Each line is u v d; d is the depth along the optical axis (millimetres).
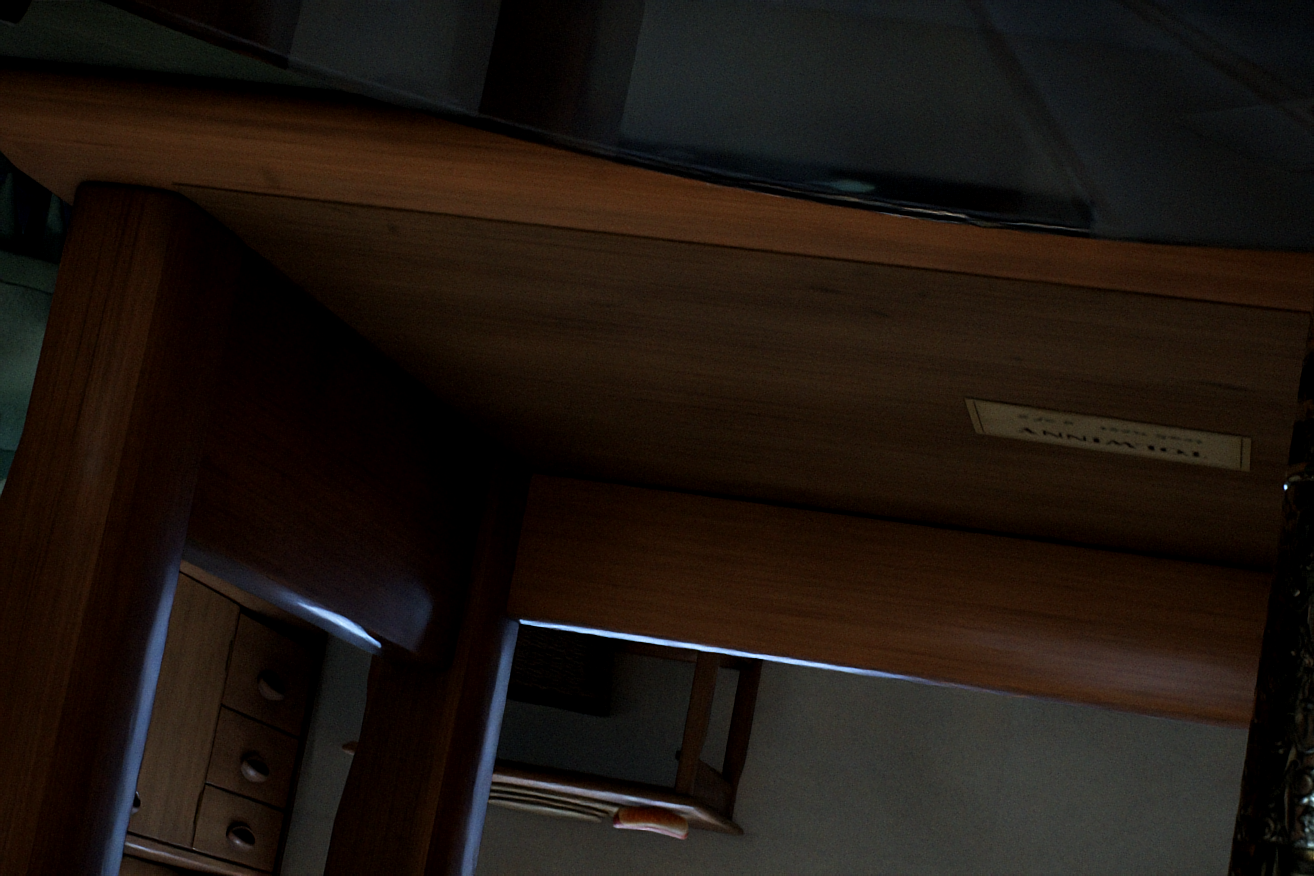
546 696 5406
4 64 613
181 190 618
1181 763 5304
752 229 579
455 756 826
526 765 5423
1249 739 504
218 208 627
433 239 620
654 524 845
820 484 804
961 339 623
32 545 609
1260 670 506
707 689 4995
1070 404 662
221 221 638
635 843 5439
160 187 622
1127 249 558
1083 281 566
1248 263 553
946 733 5384
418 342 720
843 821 5384
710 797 5153
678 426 762
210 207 628
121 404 614
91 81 608
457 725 826
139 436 616
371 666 5109
